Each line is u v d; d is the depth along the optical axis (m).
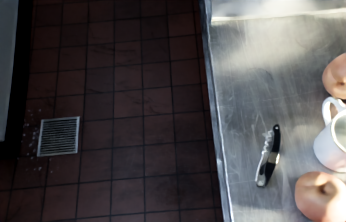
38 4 2.064
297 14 0.710
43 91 1.811
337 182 0.507
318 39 0.688
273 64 0.675
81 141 1.671
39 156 1.656
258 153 0.603
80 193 1.564
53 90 1.808
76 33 1.951
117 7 2.002
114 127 1.684
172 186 1.534
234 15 0.719
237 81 0.667
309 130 0.612
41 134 1.704
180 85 1.746
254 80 0.664
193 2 1.962
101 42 1.909
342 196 0.491
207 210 1.477
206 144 1.600
